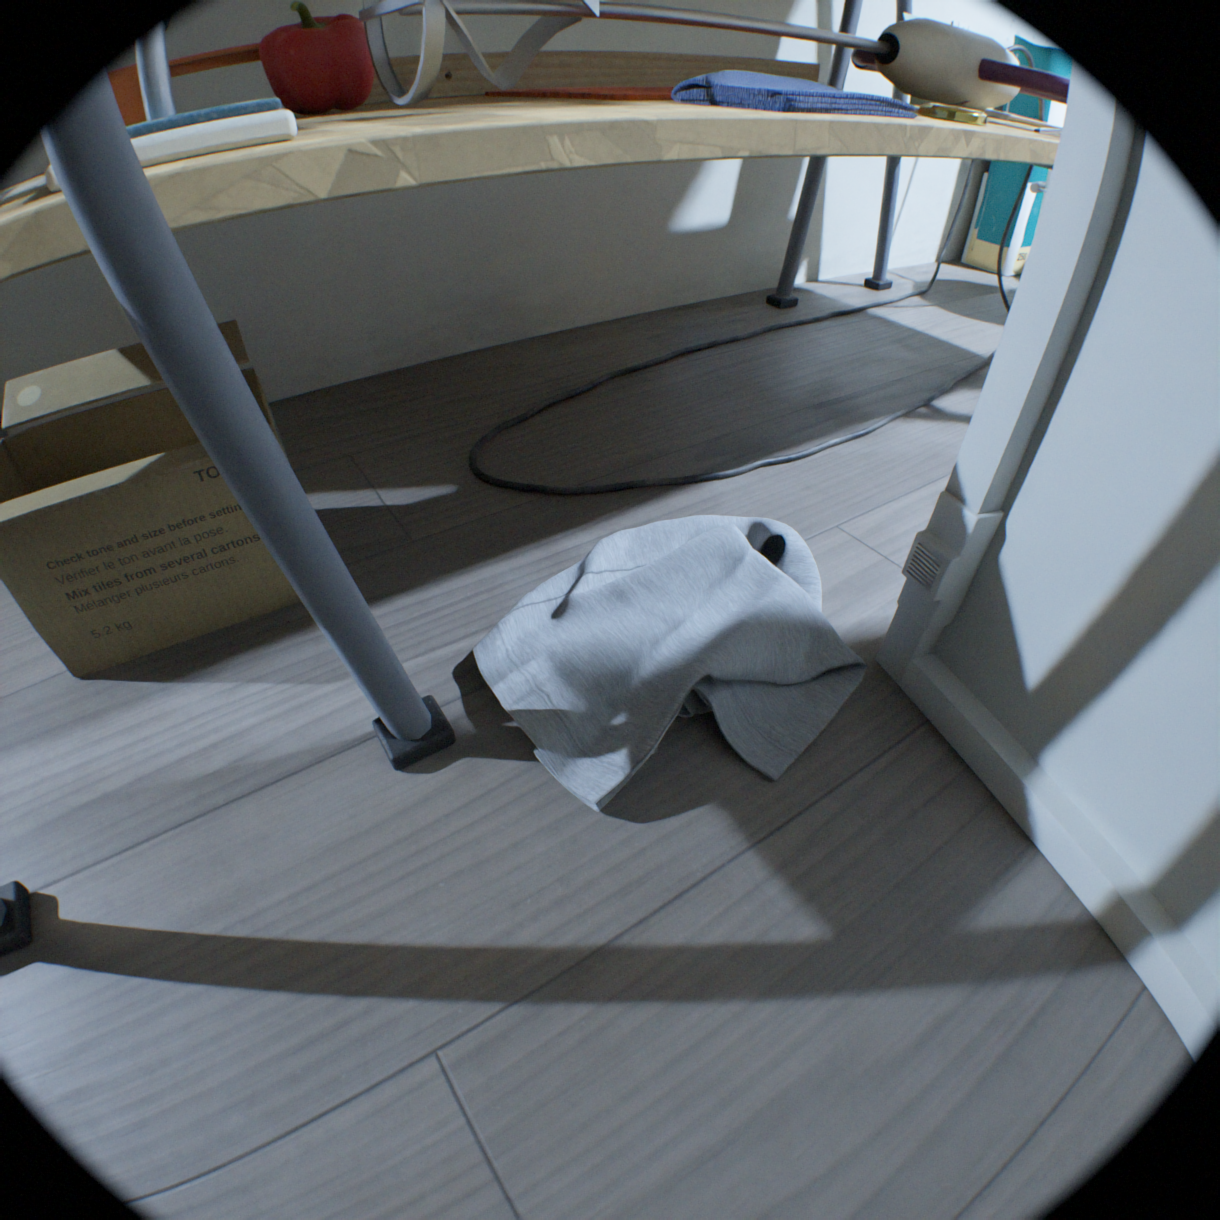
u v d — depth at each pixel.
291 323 0.712
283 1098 0.250
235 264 0.643
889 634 0.415
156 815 0.349
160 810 0.352
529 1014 0.279
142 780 0.366
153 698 0.413
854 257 1.140
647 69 0.621
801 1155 0.236
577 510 0.572
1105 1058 0.251
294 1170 0.230
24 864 0.322
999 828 0.342
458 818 0.351
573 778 0.363
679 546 0.473
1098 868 0.294
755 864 0.331
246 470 0.232
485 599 0.485
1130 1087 0.238
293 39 0.380
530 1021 0.277
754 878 0.325
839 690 0.404
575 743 0.375
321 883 0.323
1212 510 0.225
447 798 0.361
